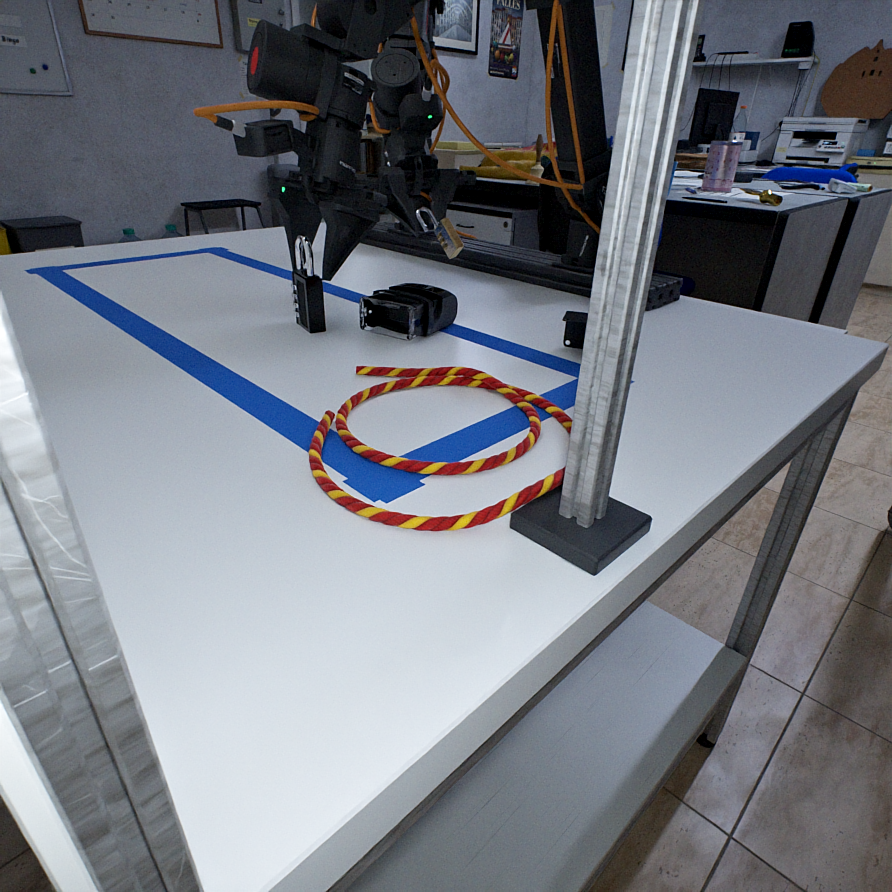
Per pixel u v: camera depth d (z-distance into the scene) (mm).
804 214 1684
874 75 3783
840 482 1795
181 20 3309
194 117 3543
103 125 3231
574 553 318
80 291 788
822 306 2159
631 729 783
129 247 1056
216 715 236
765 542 816
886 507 1681
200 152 3637
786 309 1909
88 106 3153
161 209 3592
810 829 899
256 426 458
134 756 128
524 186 2115
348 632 276
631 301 272
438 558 325
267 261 982
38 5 2863
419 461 399
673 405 512
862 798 943
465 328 688
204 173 3697
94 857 131
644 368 589
